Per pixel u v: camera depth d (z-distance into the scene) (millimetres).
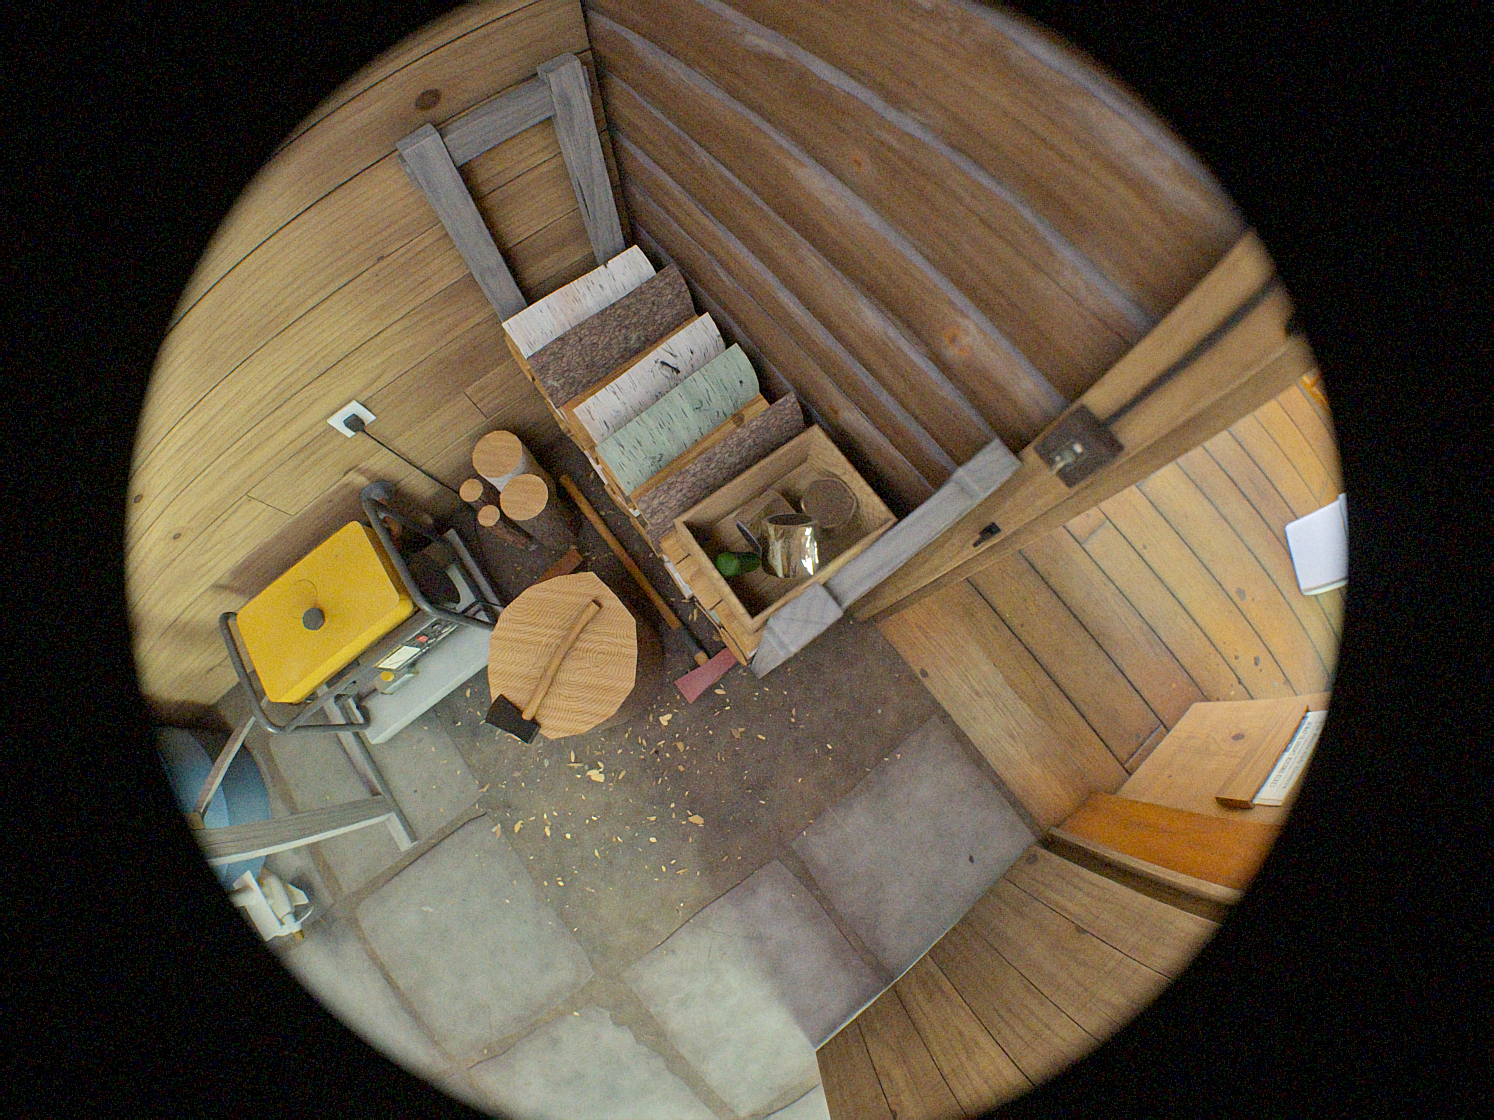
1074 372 535
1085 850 1319
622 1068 1343
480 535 1760
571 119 898
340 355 1049
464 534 1762
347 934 1429
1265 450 1827
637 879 1489
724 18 592
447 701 1622
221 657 1475
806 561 907
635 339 1175
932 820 1520
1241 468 1807
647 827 1525
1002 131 426
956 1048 1007
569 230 1189
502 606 1540
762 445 1088
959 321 637
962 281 590
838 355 918
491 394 1457
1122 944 923
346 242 873
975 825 1514
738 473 1098
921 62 437
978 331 624
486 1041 1354
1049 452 540
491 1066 1331
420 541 1759
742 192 841
